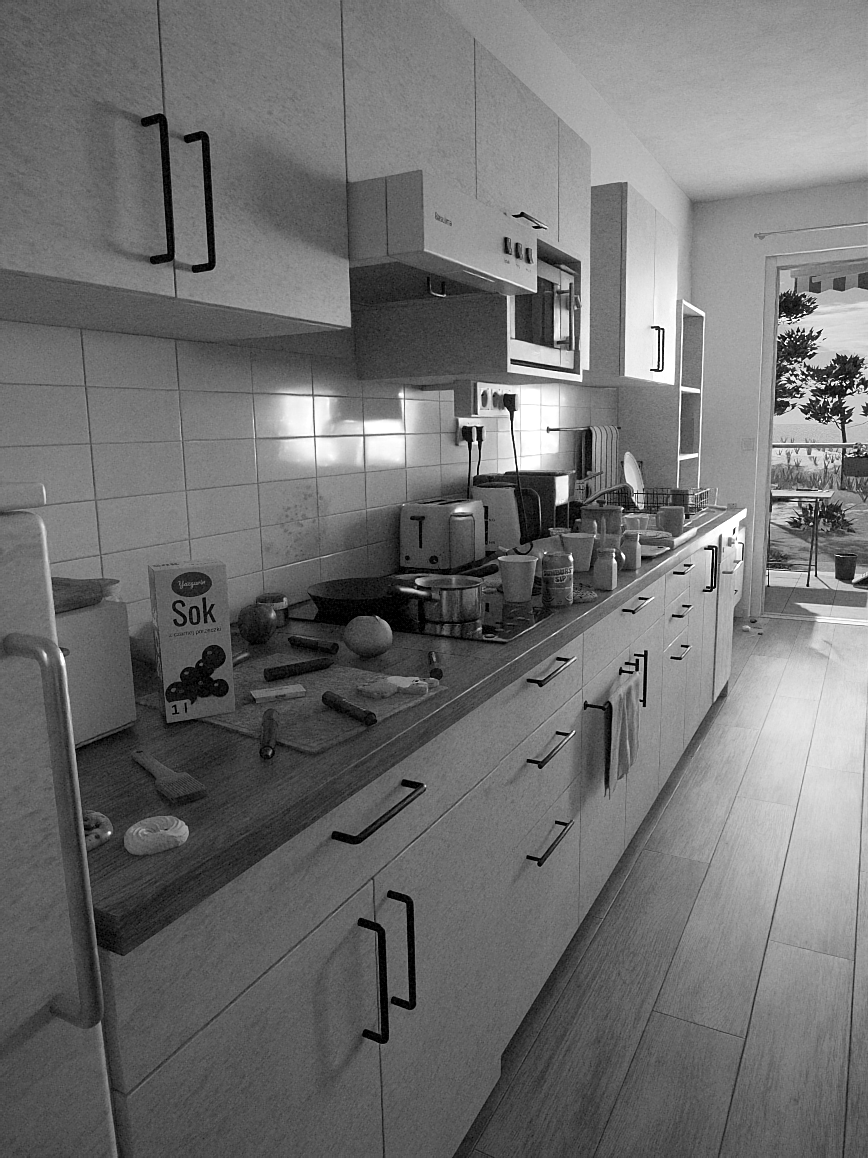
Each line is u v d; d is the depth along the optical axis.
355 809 0.984
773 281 5.061
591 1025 1.747
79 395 1.287
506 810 1.469
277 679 1.248
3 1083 0.564
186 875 0.710
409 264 1.407
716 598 3.366
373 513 2.071
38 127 0.846
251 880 0.820
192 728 1.060
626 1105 1.533
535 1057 1.660
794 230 4.820
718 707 3.713
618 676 2.084
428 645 1.447
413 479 2.238
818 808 2.712
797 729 3.421
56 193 0.871
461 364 1.833
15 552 0.549
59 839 0.595
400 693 1.175
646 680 2.203
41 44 0.841
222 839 0.767
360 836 0.933
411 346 1.885
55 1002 0.595
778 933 2.047
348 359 1.929
